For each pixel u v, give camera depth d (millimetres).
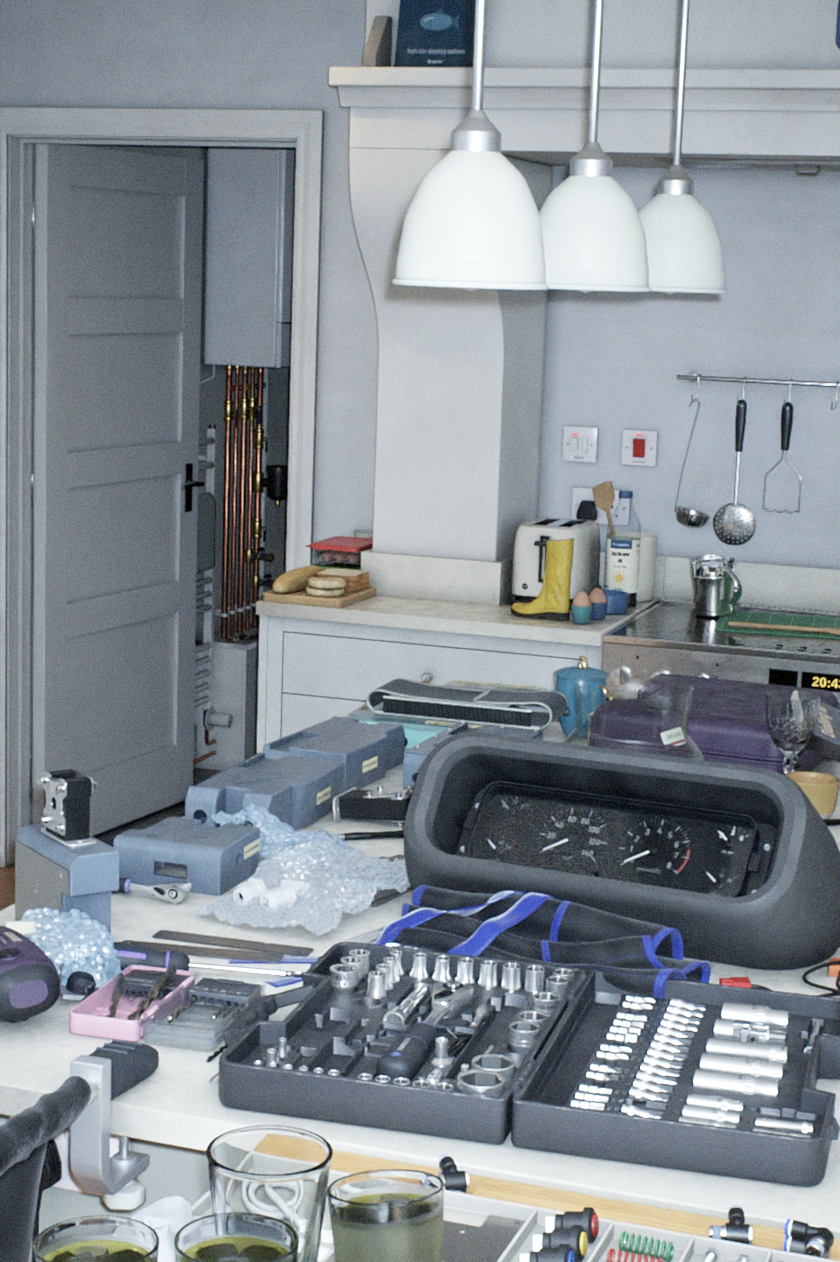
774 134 4447
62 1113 1868
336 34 5330
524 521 5228
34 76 5618
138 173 6178
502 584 5029
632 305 5185
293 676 4968
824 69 4337
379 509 5102
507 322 4950
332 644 4924
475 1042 2103
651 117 4525
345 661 4919
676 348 5165
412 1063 1984
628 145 4550
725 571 4932
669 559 5227
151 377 6378
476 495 5017
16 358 5799
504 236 2137
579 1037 2137
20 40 5616
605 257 2562
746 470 5153
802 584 5129
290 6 5358
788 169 4908
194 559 6684
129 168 6134
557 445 5299
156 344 6384
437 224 2140
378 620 4851
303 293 5444
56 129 5605
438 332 4976
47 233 5807
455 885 2487
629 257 2576
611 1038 2108
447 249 2135
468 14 4657
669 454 5209
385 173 4740
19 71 5630
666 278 3000
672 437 5201
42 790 6069
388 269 4898
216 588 7341
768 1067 2021
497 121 4636
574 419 5275
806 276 5039
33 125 5626
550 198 2602
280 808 2892
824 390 5064
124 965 2296
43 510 5935
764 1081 1979
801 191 5013
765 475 5075
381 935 2385
